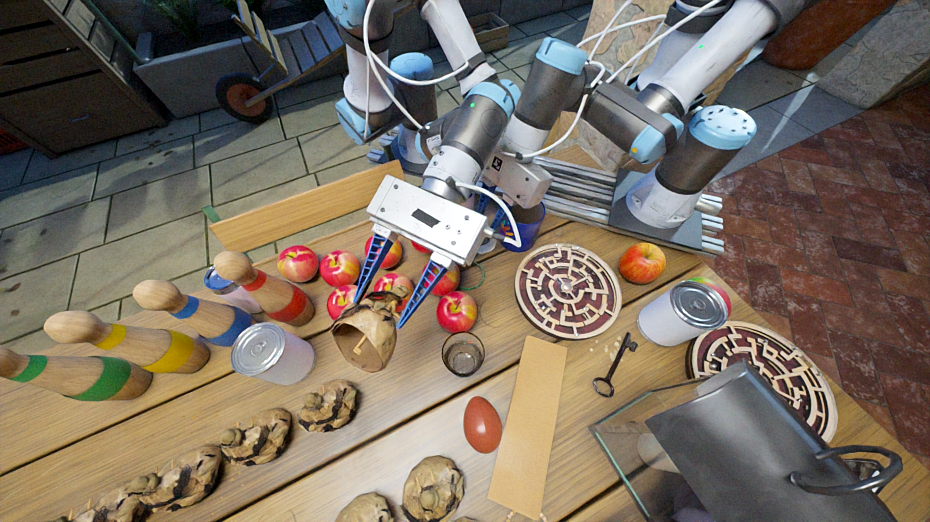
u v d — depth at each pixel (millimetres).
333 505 438
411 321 577
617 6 846
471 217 333
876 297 1336
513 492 432
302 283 628
